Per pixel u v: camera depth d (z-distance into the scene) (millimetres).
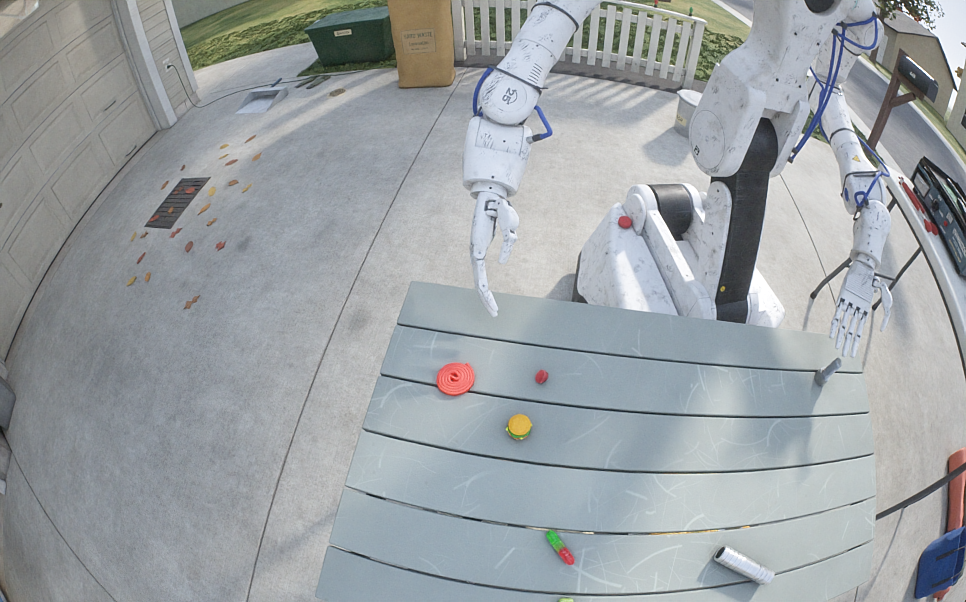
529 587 384
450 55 2310
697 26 2103
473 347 603
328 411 1169
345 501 460
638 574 378
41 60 1035
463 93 2399
